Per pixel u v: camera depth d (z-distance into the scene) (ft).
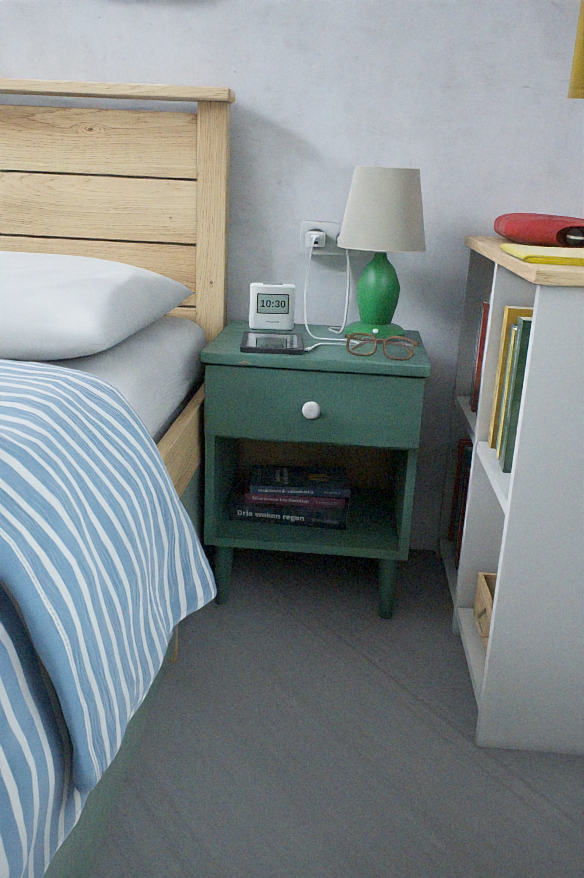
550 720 3.947
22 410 2.444
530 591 3.743
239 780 3.727
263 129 5.334
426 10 5.050
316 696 4.360
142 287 4.460
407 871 3.276
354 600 5.379
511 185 5.329
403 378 4.535
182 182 5.292
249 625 5.020
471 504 4.748
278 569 5.757
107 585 2.331
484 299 5.408
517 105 5.179
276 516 5.227
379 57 5.151
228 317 5.736
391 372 4.510
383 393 4.571
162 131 5.200
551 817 3.594
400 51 5.132
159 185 5.308
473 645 4.553
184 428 4.357
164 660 4.254
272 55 5.193
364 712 4.247
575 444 3.512
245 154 5.390
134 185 5.319
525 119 5.201
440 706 4.325
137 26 5.198
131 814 3.501
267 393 4.630
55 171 5.327
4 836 1.845
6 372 2.822
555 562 3.689
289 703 4.291
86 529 2.301
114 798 3.383
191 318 5.565
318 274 5.598
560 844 3.448
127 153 5.257
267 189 5.449
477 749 4.007
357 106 5.249
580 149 5.232
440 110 5.221
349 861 3.311
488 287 5.382
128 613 2.453
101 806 3.184
